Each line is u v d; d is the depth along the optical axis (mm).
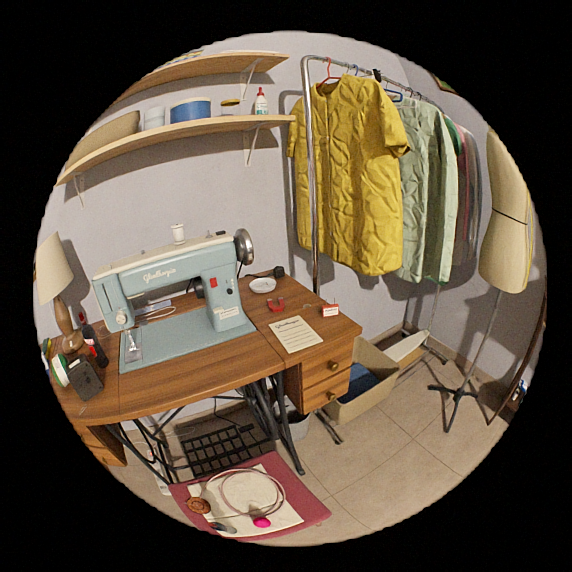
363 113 523
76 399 372
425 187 726
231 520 397
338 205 739
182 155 721
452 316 1378
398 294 1598
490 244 652
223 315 629
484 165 866
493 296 1069
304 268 1146
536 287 737
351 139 604
